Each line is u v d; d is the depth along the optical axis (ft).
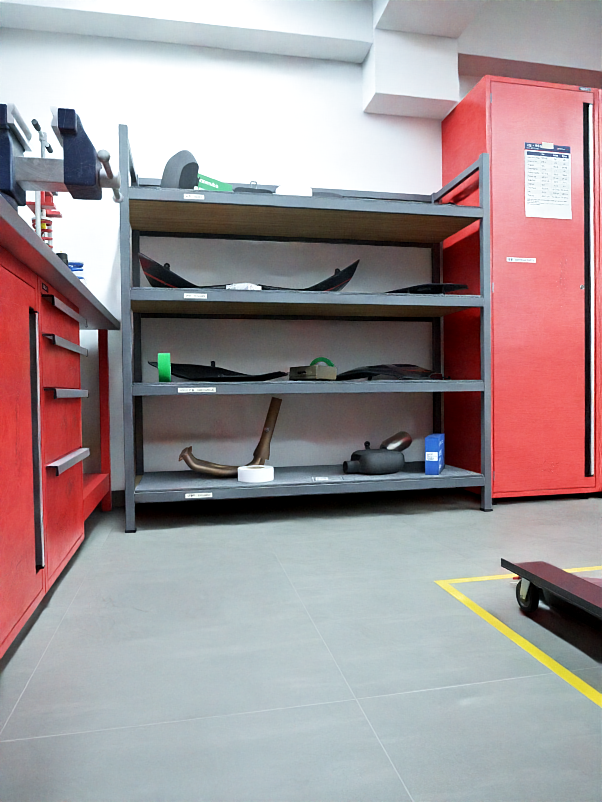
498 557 6.196
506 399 8.929
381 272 10.115
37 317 4.602
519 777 2.656
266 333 9.724
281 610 4.773
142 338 9.313
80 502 6.503
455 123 9.743
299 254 9.809
